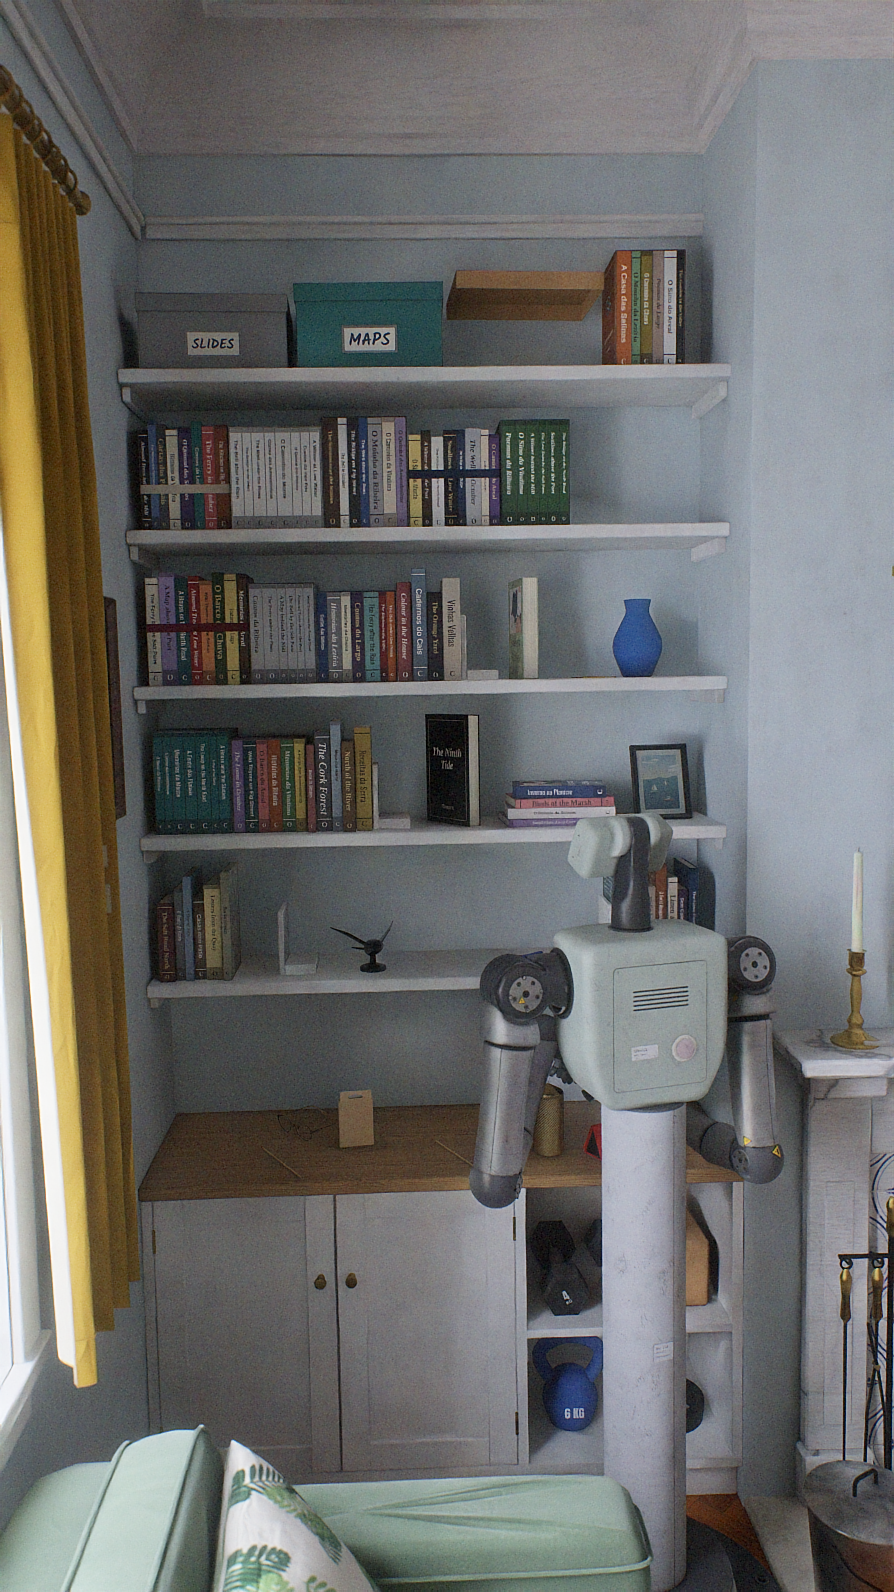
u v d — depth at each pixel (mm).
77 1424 1959
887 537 2339
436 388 2476
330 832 2527
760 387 2299
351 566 2700
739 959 2153
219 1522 1460
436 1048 2829
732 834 2499
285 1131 2691
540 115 2572
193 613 2487
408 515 2483
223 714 2725
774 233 2269
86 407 1708
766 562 2336
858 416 2312
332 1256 2459
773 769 2381
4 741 1610
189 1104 2821
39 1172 1777
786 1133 2464
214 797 2530
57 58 2025
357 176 2610
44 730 1484
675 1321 2101
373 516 2479
